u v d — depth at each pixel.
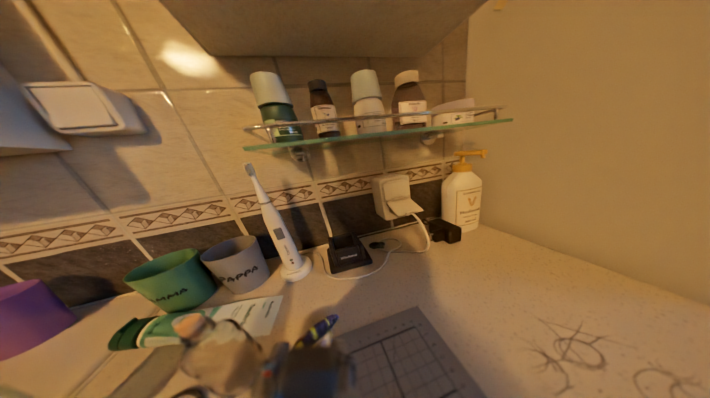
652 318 0.152
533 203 0.285
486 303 0.186
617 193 0.202
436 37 0.240
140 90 0.211
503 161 0.308
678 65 0.151
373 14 0.185
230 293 0.253
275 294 0.239
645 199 0.186
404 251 0.294
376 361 0.146
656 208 0.182
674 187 0.169
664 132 0.165
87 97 0.181
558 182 0.248
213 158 0.255
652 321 0.150
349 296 0.219
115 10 0.186
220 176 0.265
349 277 0.249
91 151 0.216
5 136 0.163
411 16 0.195
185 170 0.250
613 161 0.198
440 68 0.308
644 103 0.170
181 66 0.214
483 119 0.318
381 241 0.341
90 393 0.152
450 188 0.300
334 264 0.267
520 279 0.211
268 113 0.190
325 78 0.263
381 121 0.224
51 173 0.213
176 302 0.218
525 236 0.312
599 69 0.188
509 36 0.249
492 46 0.271
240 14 0.164
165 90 0.218
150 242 0.267
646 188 0.184
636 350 0.133
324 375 0.062
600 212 0.219
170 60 0.210
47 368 0.177
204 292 0.241
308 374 0.062
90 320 0.234
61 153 0.209
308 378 0.061
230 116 0.245
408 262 0.269
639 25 0.161
